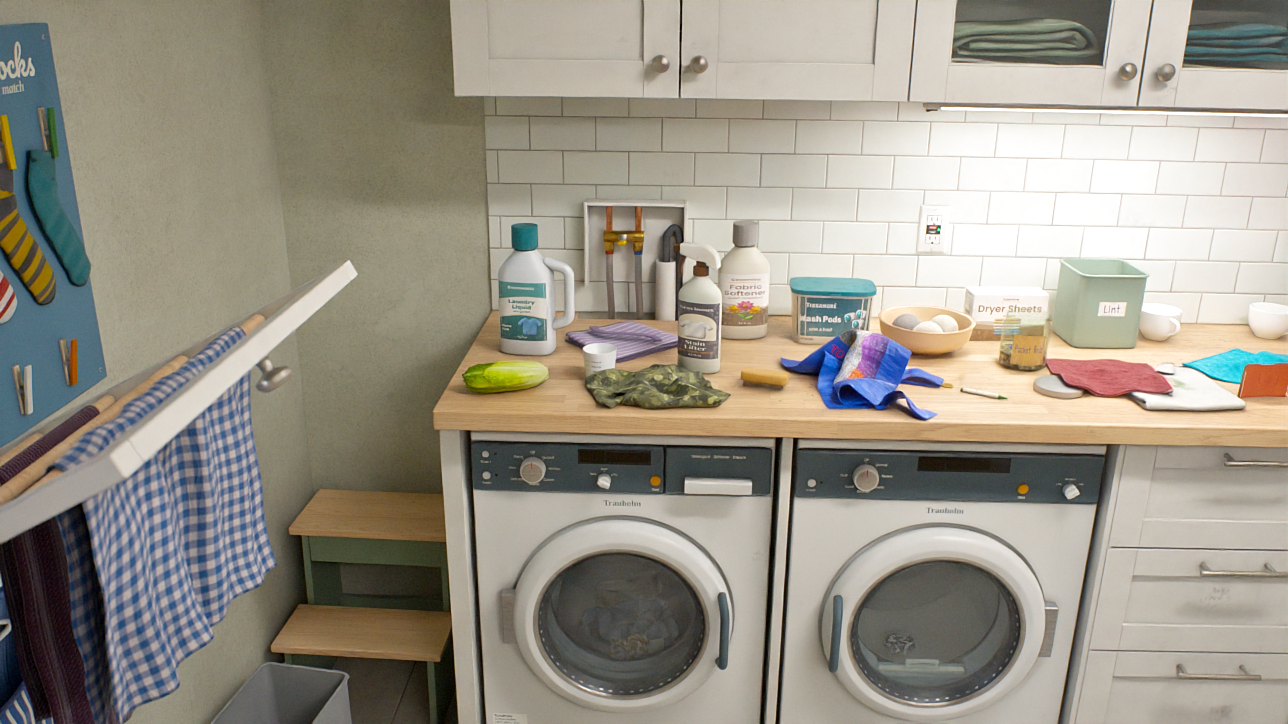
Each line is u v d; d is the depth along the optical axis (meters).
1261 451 1.978
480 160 2.460
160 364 1.214
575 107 2.403
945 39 2.019
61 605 1.110
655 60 2.022
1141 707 2.192
